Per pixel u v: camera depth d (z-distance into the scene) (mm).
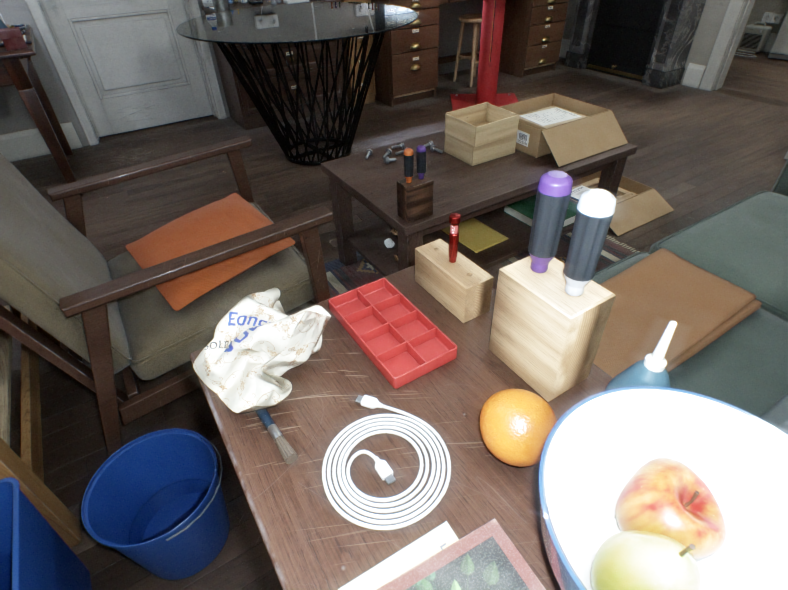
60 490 1262
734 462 360
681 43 3789
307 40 2095
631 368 406
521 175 1669
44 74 2969
